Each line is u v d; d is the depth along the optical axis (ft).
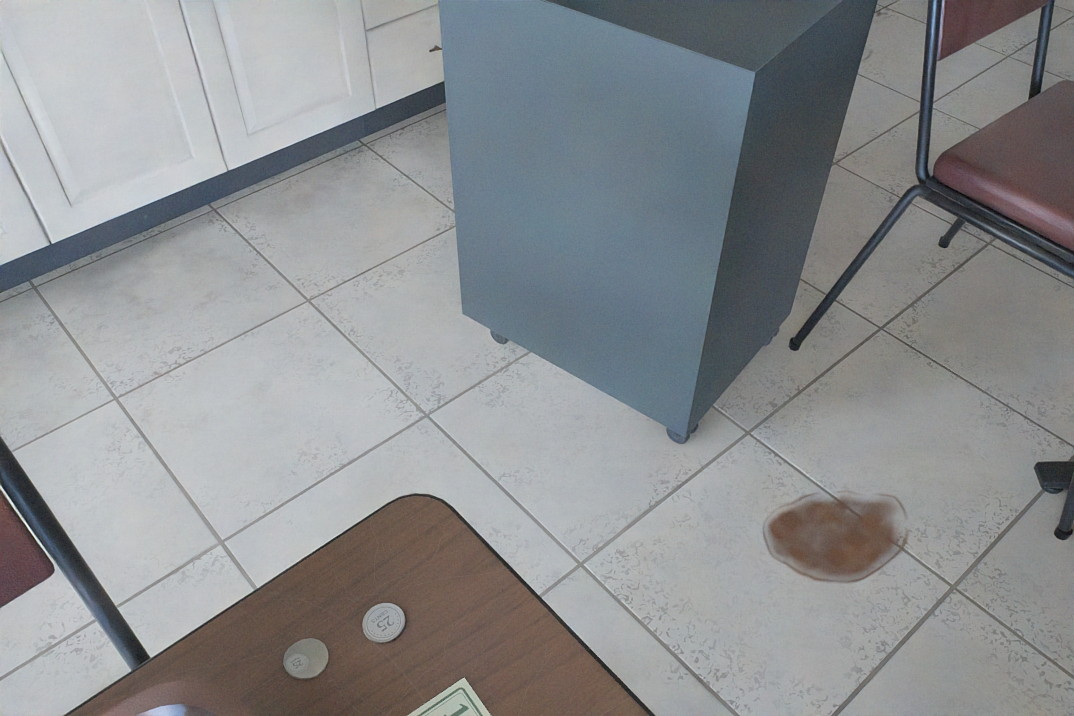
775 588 4.486
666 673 4.180
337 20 6.272
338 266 6.181
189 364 5.539
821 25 3.723
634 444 5.114
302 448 5.089
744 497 4.864
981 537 4.693
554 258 4.735
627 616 4.379
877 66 8.107
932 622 4.360
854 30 4.103
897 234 6.437
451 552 1.795
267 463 5.016
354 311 5.871
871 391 5.396
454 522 1.844
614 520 4.761
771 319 5.285
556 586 4.491
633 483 4.927
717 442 5.126
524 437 5.147
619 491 4.890
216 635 1.671
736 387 5.416
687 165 3.829
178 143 5.977
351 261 6.218
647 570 4.555
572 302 4.855
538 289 4.975
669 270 4.258
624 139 3.963
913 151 7.167
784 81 3.669
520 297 5.122
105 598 2.540
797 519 4.764
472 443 5.116
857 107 7.625
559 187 4.398
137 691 1.530
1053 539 4.686
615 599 4.448
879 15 8.797
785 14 3.705
